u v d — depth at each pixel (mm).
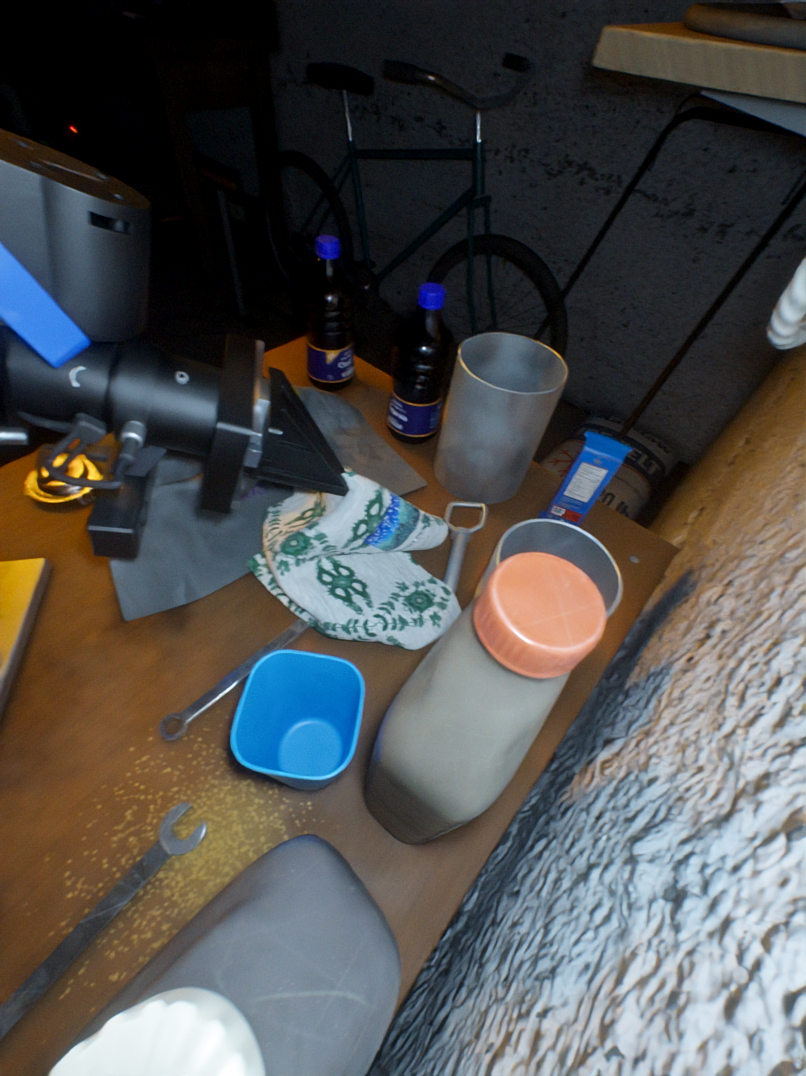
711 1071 105
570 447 1693
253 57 2037
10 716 313
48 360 207
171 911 257
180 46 1808
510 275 1910
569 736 447
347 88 1520
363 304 2011
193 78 1939
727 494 587
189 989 85
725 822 153
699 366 1634
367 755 316
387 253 2268
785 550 275
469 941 290
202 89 1981
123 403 240
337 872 136
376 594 368
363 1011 112
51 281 197
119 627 358
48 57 2280
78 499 434
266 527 397
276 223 2539
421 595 380
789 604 223
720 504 584
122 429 250
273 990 100
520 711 149
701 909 136
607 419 1836
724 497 597
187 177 2094
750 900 123
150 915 256
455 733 155
